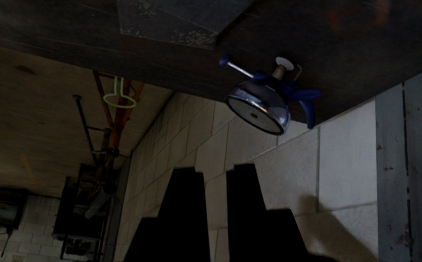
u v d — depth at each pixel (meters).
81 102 3.185
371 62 0.527
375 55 0.510
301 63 0.549
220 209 1.438
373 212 0.708
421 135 0.564
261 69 0.576
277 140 1.130
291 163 1.022
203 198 0.095
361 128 0.790
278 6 0.439
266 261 0.062
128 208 3.748
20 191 8.397
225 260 1.296
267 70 0.577
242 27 0.484
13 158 5.418
